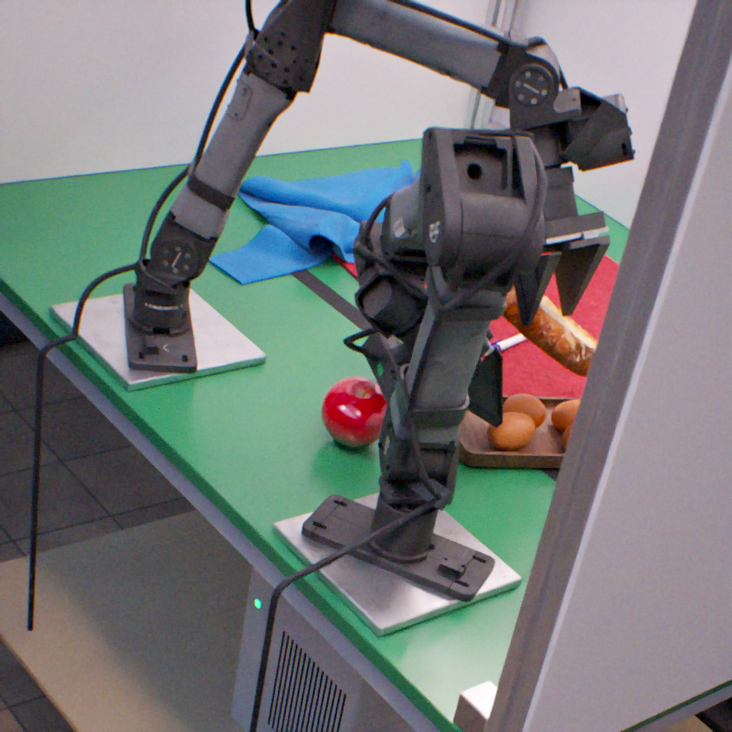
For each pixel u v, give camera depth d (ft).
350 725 6.431
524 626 4.040
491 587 4.921
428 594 4.820
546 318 5.449
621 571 3.969
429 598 4.804
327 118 7.498
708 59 3.126
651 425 3.640
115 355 5.556
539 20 7.691
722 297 3.513
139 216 6.576
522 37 5.048
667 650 4.432
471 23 5.077
